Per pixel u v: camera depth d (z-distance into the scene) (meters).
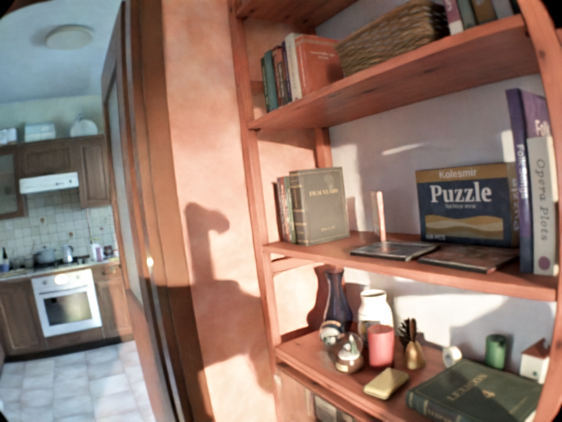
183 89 1.032
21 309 2.941
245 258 1.134
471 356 0.825
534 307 0.672
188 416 1.035
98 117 3.852
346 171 1.159
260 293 1.098
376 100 0.807
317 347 1.030
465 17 0.479
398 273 0.616
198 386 1.039
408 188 0.952
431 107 0.849
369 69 0.605
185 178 1.039
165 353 1.064
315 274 1.267
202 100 1.062
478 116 0.743
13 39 1.979
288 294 1.212
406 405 0.677
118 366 2.950
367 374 0.838
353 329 1.126
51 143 3.309
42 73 2.838
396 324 1.049
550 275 0.432
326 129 1.170
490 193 0.650
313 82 0.852
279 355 1.051
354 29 1.025
